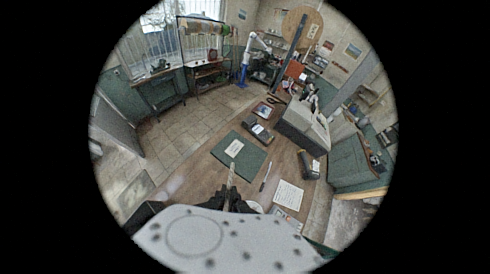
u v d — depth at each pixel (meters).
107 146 0.787
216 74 2.361
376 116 0.853
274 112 0.626
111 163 0.695
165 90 1.429
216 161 0.358
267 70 2.888
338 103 0.450
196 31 0.981
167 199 0.227
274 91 0.777
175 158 1.110
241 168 0.345
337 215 0.877
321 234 0.711
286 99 0.799
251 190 0.314
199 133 1.436
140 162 0.907
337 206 0.980
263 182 0.332
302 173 0.387
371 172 0.568
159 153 1.079
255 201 0.291
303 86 2.043
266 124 0.538
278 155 0.427
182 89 1.775
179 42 1.009
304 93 0.412
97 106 0.364
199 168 0.326
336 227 0.746
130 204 0.549
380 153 0.604
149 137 1.169
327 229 0.748
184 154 1.179
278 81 0.692
